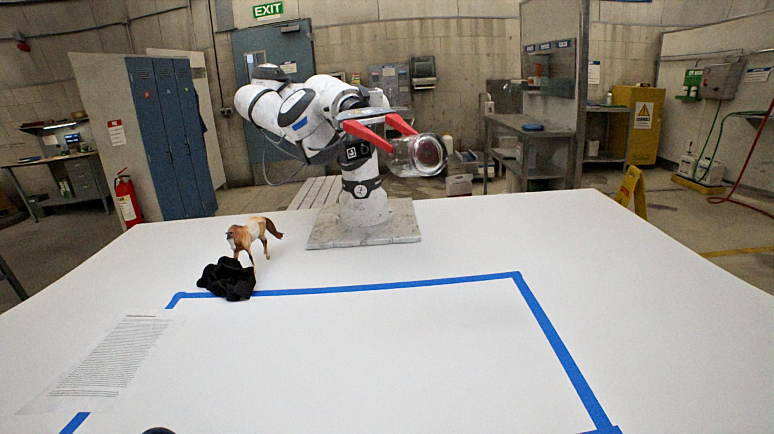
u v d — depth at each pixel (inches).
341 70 167.37
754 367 17.52
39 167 182.24
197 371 21.88
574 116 82.23
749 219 105.02
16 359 22.83
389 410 18.77
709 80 126.89
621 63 163.34
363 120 26.06
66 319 27.47
